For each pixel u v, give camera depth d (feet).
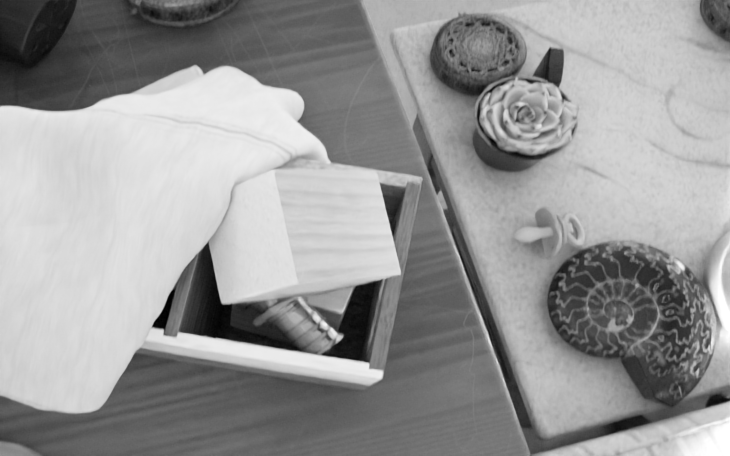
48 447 1.458
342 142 1.641
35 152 1.171
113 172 1.143
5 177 1.142
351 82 1.676
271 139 1.164
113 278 1.095
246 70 1.674
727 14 2.473
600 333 2.212
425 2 5.347
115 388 1.494
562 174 2.411
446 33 2.405
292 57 1.686
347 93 1.669
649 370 2.161
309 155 1.238
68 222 1.158
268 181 1.059
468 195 2.381
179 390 1.498
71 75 1.656
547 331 2.285
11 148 1.158
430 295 1.566
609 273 2.267
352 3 1.726
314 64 1.684
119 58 1.670
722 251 2.265
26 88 1.644
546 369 2.257
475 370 1.532
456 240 4.313
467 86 2.408
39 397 1.129
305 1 1.723
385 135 1.649
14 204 1.135
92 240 1.145
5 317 1.091
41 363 1.103
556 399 2.235
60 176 1.175
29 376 1.116
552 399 2.235
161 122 1.171
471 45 2.398
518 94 2.209
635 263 2.266
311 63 1.684
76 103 1.640
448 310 1.560
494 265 2.329
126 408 1.485
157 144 1.139
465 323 1.555
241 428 1.485
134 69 1.665
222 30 1.696
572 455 2.040
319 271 1.052
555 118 2.173
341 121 1.653
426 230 1.600
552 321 2.237
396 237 1.173
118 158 1.139
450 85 2.444
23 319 1.092
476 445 1.495
